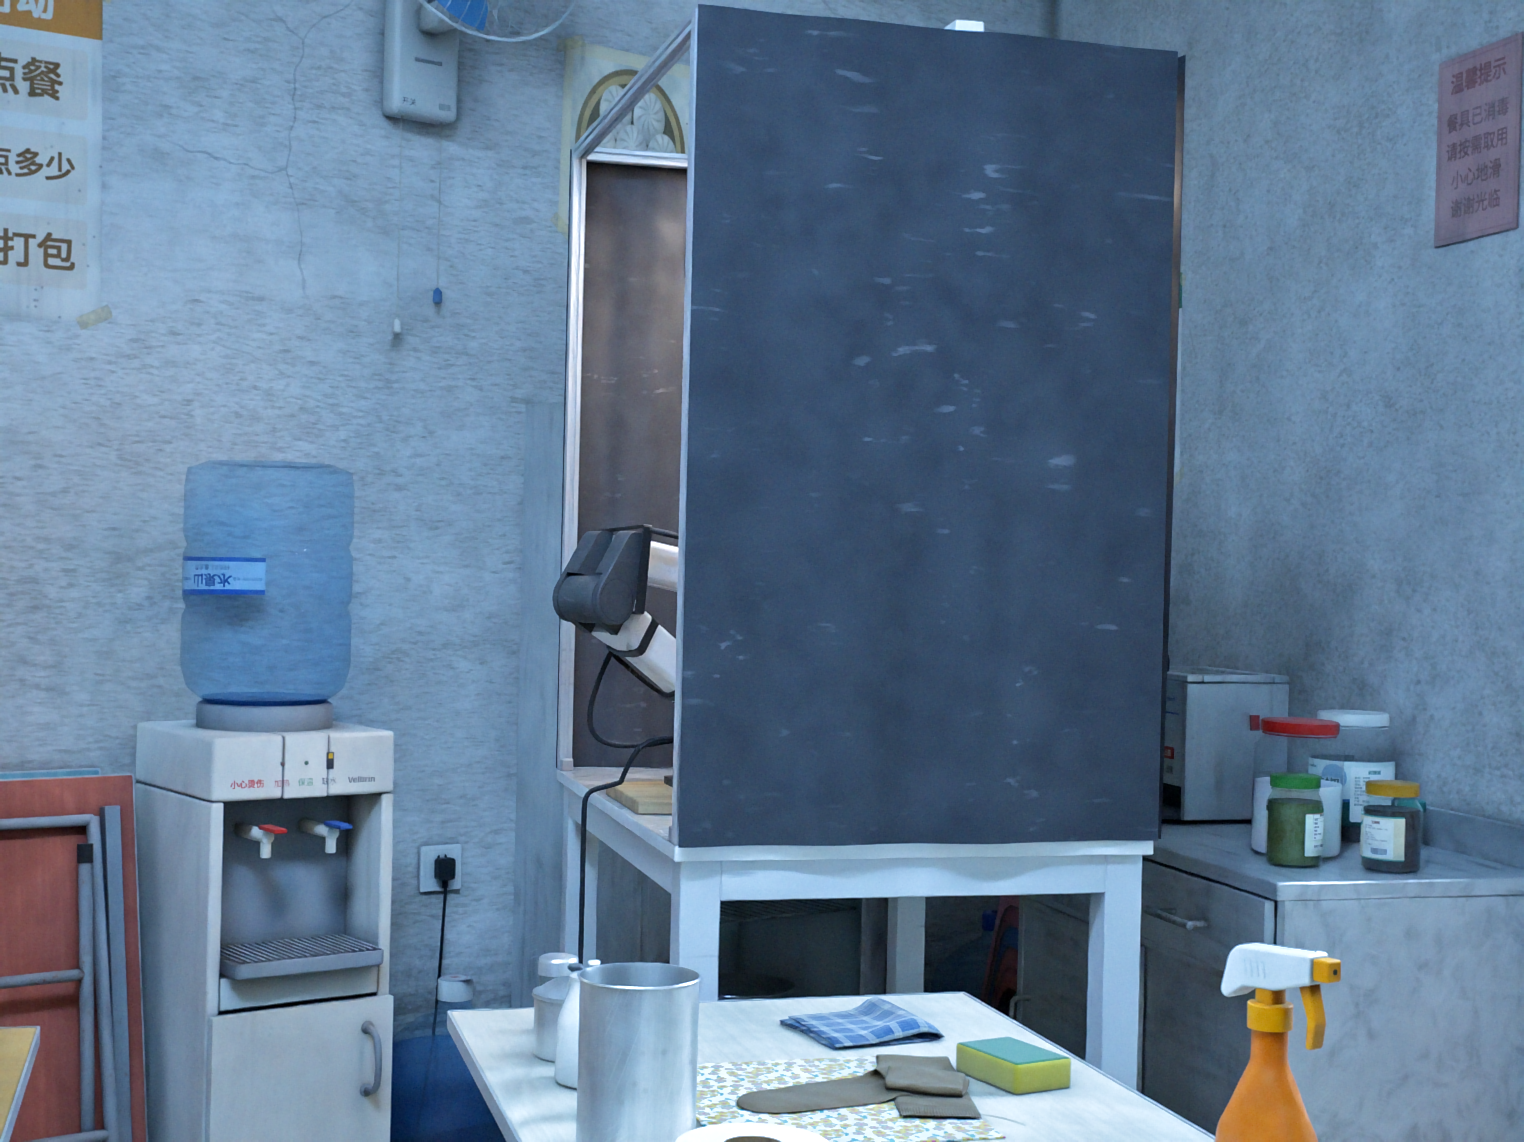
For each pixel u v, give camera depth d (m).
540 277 3.881
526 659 3.786
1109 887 2.497
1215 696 3.384
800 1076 1.974
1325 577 3.525
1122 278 2.473
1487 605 3.082
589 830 2.934
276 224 3.553
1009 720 2.427
